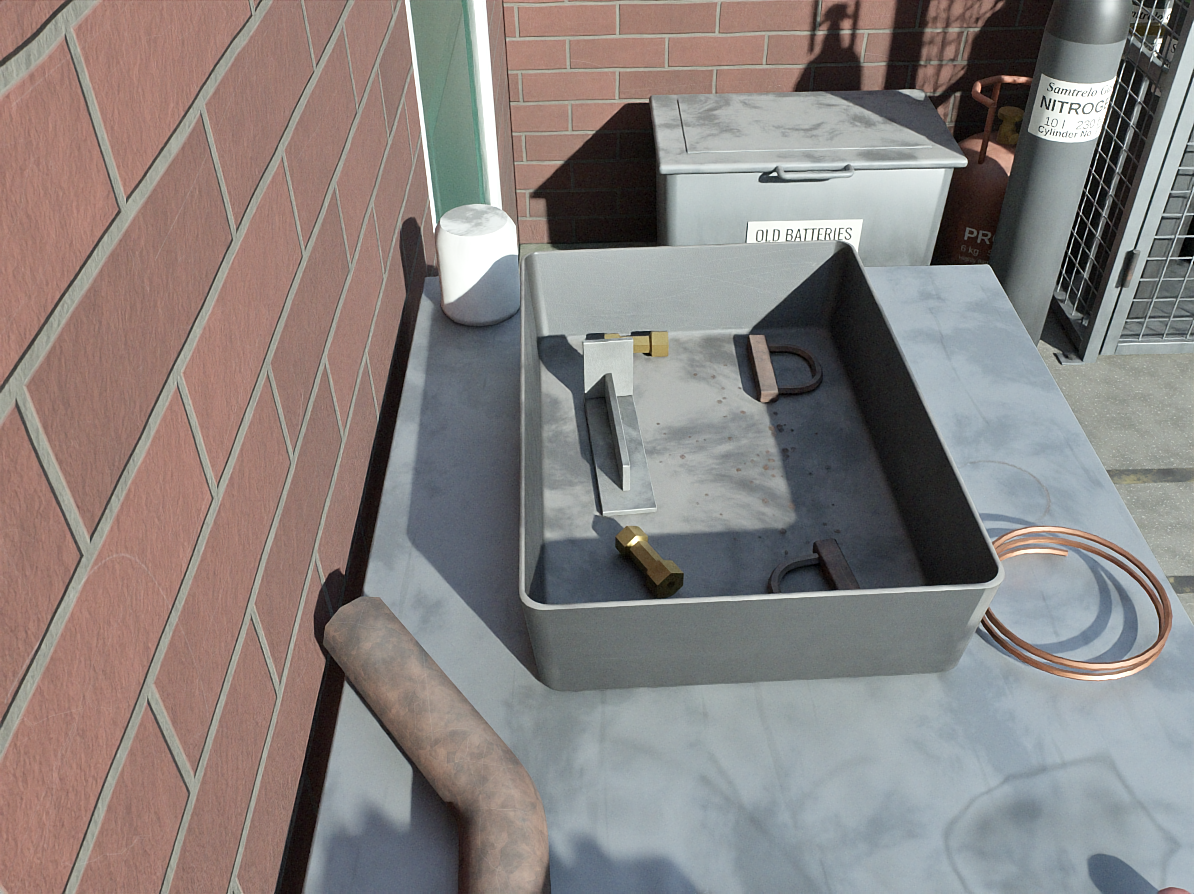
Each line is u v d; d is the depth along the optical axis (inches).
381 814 24.41
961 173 92.86
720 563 29.89
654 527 31.01
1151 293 96.33
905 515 30.77
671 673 26.35
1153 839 23.65
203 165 20.49
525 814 22.52
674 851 23.62
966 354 37.56
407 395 36.28
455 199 65.65
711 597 24.46
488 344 38.49
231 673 21.42
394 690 24.96
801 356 37.18
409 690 24.78
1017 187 84.33
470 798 22.86
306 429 27.41
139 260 17.49
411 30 45.43
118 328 16.65
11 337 13.58
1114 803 24.33
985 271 41.70
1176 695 26.53
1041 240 85.36
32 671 13.90
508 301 39.29
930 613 25.17
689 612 24.67
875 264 94.00
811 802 24.47
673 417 34.84
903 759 25.28
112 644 16.20
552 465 33.14
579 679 26.33
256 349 23.48
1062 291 99.65
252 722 22.64
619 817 24.26
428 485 32.83
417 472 33.30
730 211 90.41
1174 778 24.79
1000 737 25.70
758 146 89.14
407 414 35.50
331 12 31.14
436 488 32.73
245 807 22.08
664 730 26.00
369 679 25.43
